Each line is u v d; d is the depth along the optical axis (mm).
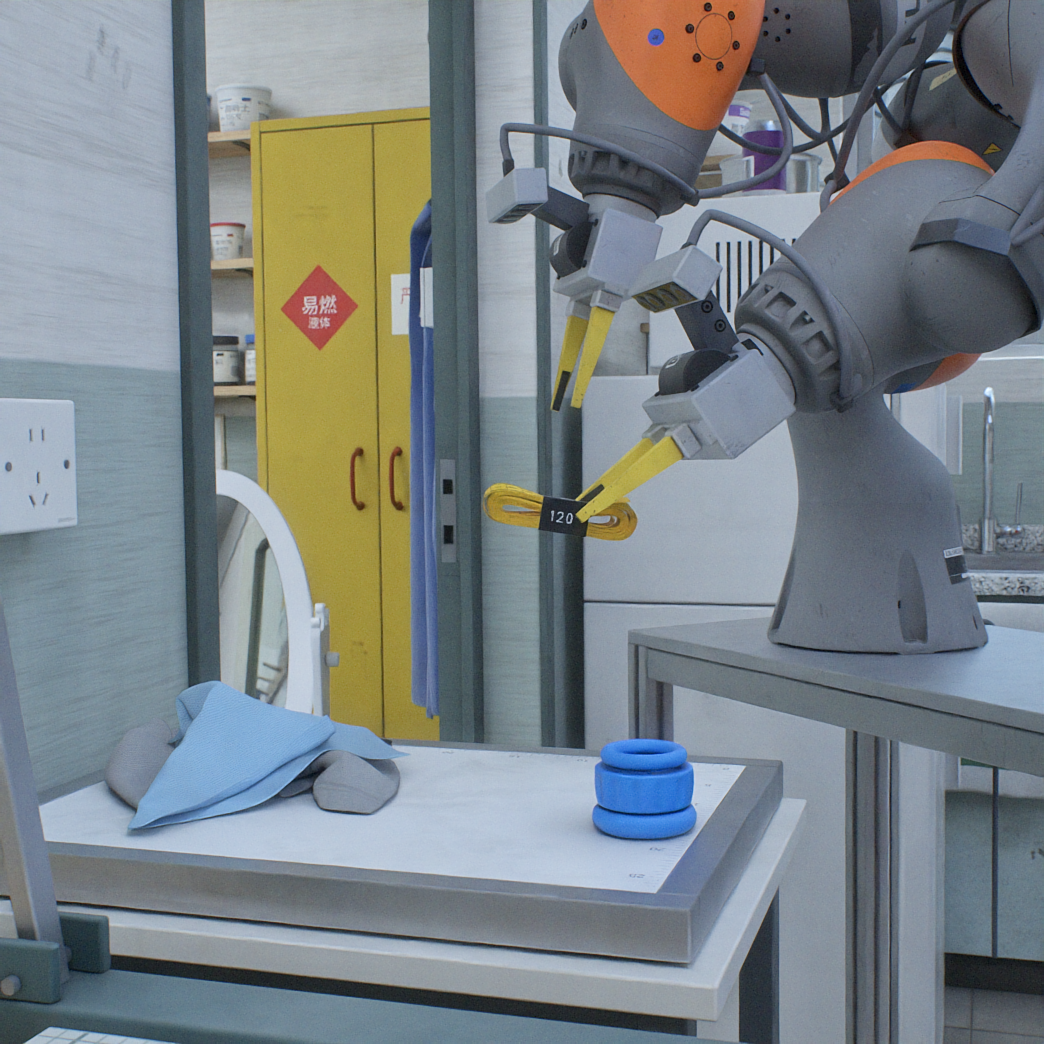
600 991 697
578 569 2337
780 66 1202
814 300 908
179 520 1183
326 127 3233
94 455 1070
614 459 2202
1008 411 3249
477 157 2126
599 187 1104
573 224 1107
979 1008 2771
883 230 908
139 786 917
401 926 743
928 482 1567
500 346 2131
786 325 909
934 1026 2115
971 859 2786
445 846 810
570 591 2293
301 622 2598
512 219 1127
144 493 1133
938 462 1597
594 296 1089
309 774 941
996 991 2853
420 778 971
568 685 2285
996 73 938
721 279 2168
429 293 2173
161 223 1155
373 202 3199
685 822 821
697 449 906
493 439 2143
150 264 1140
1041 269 893
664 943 701
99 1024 630
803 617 1585
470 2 2097
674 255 912
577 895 720
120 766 940
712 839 815
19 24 984
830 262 916
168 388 1166
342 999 643
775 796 974
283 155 3257
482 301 2136
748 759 1012
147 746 960
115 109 1093
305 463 3283
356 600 3264
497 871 763
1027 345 3281
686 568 2178
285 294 3275
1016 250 869
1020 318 906
